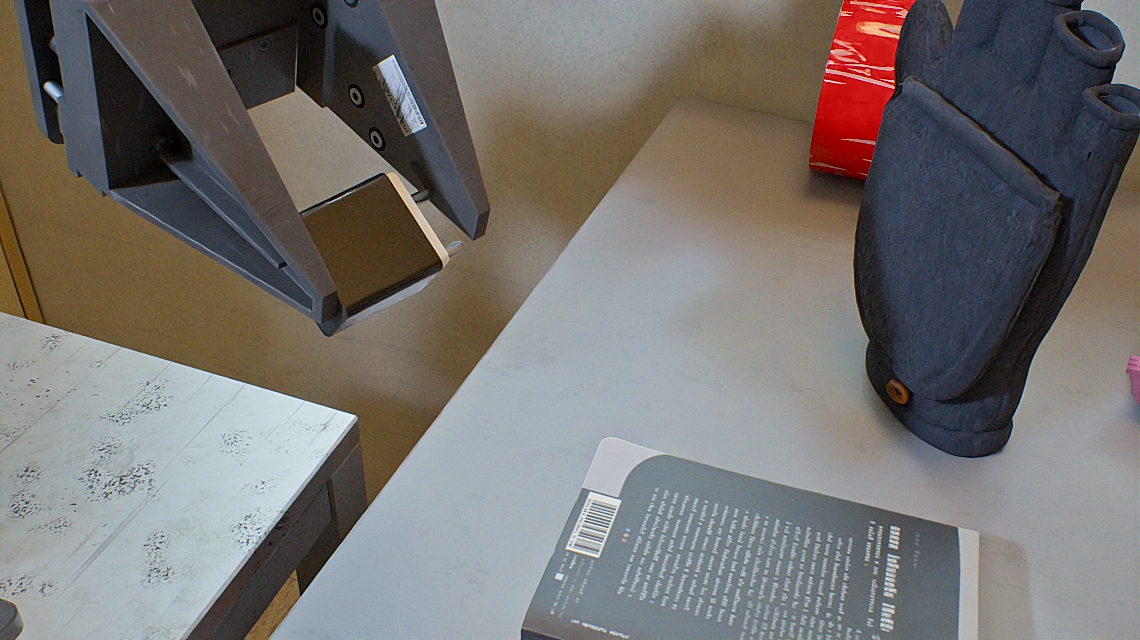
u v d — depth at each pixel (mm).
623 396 561
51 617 454
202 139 276
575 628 409
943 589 433
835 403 563
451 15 896
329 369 1208
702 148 776
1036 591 471
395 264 309
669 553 441
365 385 1200
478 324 1082
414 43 318
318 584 459
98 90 283
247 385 574
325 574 464
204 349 1275
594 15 847
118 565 477
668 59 844
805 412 557
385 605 452
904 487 518
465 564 471
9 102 1162
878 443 541
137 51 268
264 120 1038
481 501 500
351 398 1222
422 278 314
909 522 463
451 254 331
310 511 536
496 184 976
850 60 662
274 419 554
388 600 454
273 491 515
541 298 626
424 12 321
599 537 447
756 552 444
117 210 1194
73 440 537
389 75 323
